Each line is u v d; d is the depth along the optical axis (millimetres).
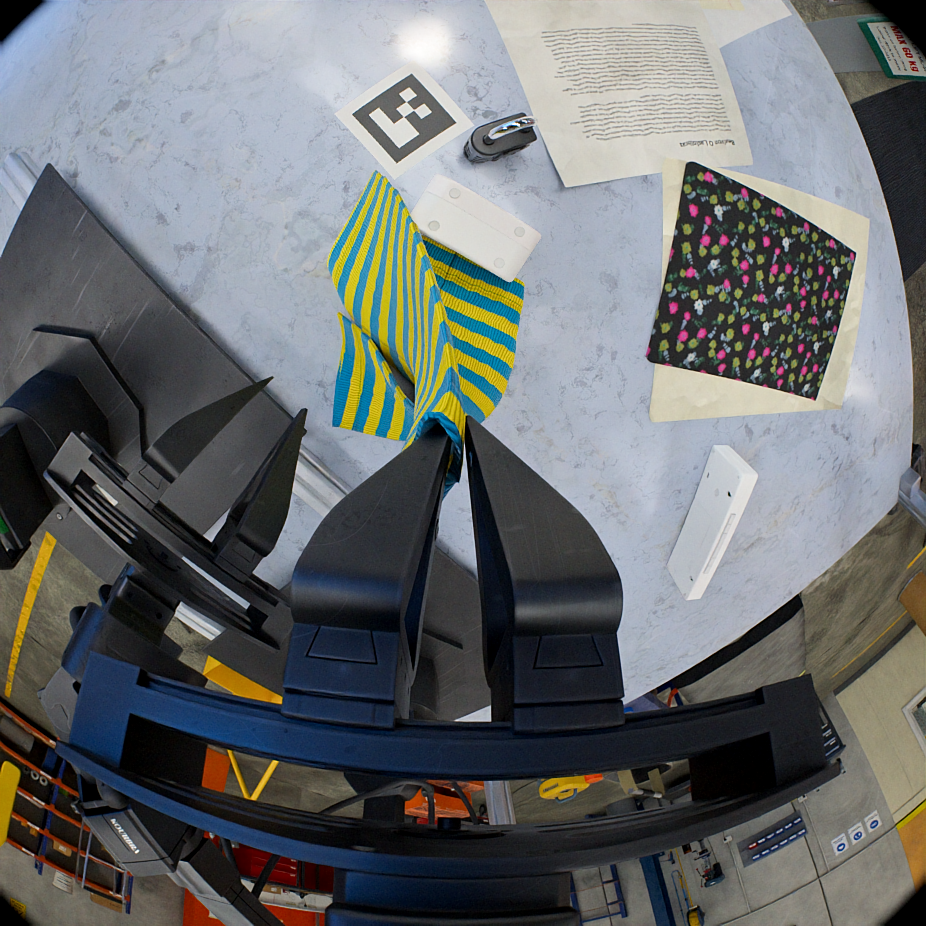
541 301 363
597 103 268
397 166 292
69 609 1789
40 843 1954
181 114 234
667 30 218
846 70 318
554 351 388
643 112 270
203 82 222
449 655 535
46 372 287
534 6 214
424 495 96
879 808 2233
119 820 119
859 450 492
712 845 3566
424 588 109
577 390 410
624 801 4367
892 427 477
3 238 238
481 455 113
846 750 3192
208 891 142
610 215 324
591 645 72
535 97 265
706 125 273
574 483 466
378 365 337
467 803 444
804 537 574
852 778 2854
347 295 319
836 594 2410
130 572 156
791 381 418
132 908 2294
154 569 168
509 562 77
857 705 3476
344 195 301
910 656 3216
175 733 72
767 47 209
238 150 265
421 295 191
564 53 241
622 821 67
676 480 479
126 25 156
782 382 418
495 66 249
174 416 345
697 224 325
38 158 207
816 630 2655
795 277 351
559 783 2222
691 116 269
